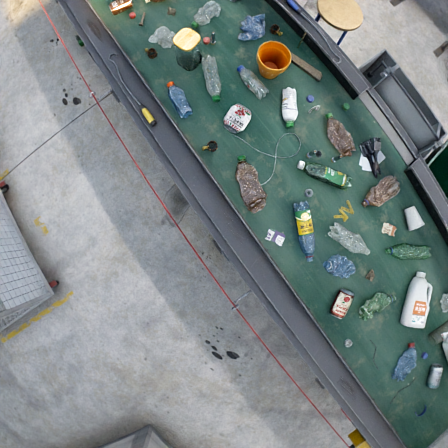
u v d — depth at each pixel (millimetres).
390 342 1005
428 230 1085
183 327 1815
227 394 1727
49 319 1809
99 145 2022
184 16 1250
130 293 1853
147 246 1907
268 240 1086
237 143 1148
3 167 1997
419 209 1101
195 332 1809
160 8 1259
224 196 1065
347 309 991
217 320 1824
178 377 1750
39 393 1696
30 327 1793
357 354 1001
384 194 1113
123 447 1496
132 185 1975
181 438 1656
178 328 1814
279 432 1661
